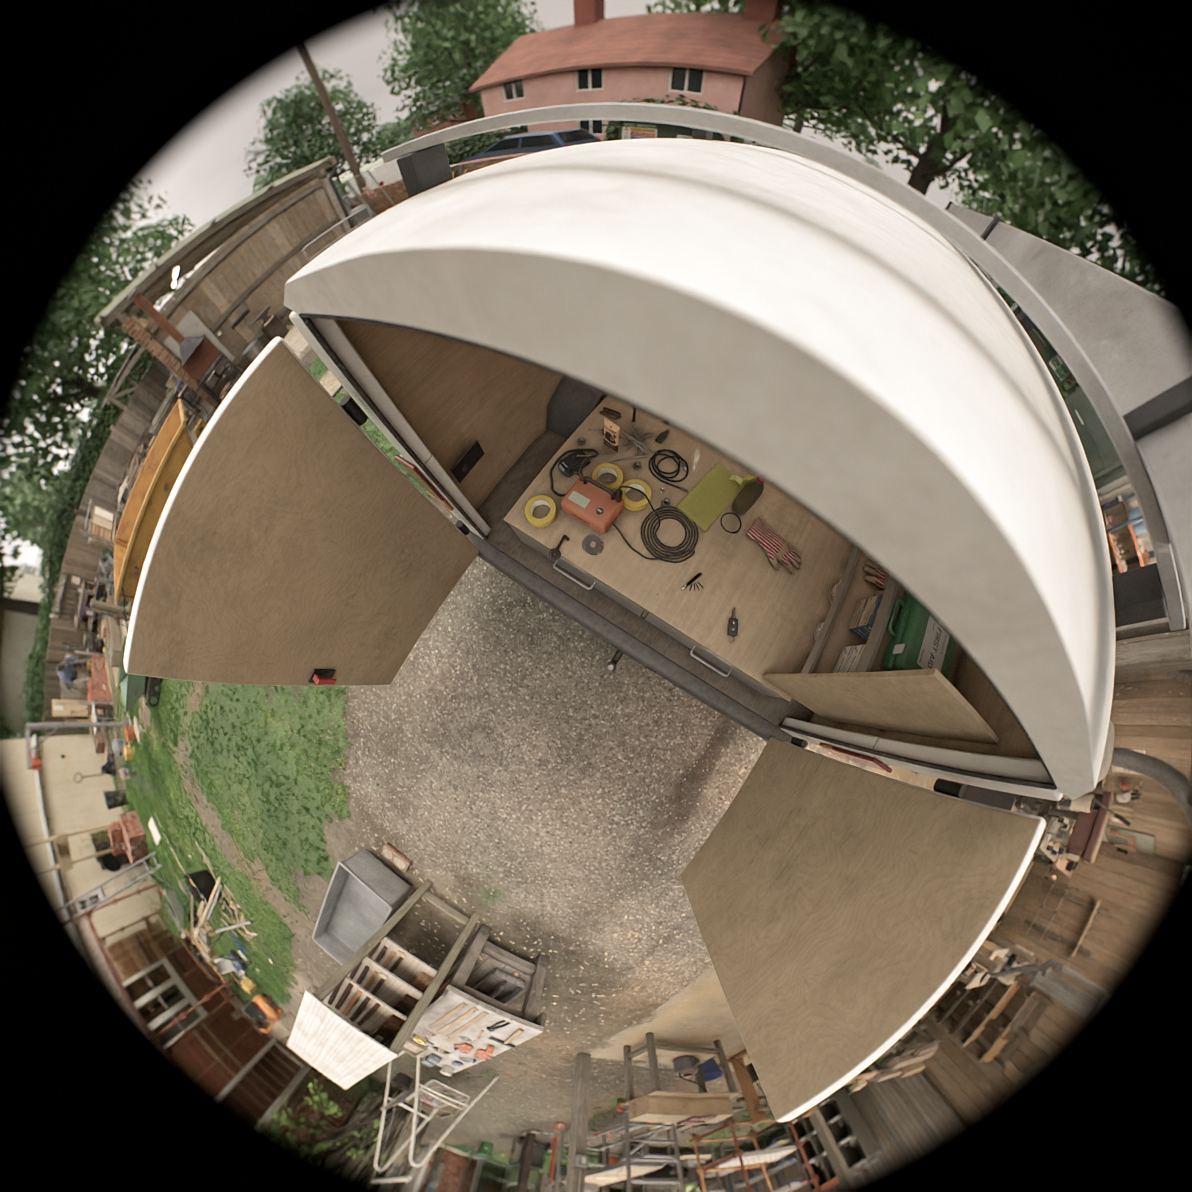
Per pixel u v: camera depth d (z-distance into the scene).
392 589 1.164
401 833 1.820
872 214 0.262
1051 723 0.146
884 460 0.153
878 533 0.204
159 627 0.299
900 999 0.161
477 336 0.253
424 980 0.950
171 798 1.506
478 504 1.630
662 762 1.953
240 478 0.418
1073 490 0.133
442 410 1.037
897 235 0.236
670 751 1.965
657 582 1.334
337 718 1.955
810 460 0.195
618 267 0.139
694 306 0.142
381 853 1.724
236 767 1.776
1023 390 0.156
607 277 0.147
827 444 0.174
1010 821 0.245
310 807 1.803
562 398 1.590
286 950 1.305
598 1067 1.237
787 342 0.132
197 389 1.962
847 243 0.175
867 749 0.829
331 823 1.792
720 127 0.105
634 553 1.353
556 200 0.168
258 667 0.678
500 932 1.688
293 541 0.650
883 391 0.125
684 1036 1.389
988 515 0.118
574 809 1.894
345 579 0.907
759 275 0.141
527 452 1.700
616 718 2.000
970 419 0.128
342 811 1.821
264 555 0.576
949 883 0.294
